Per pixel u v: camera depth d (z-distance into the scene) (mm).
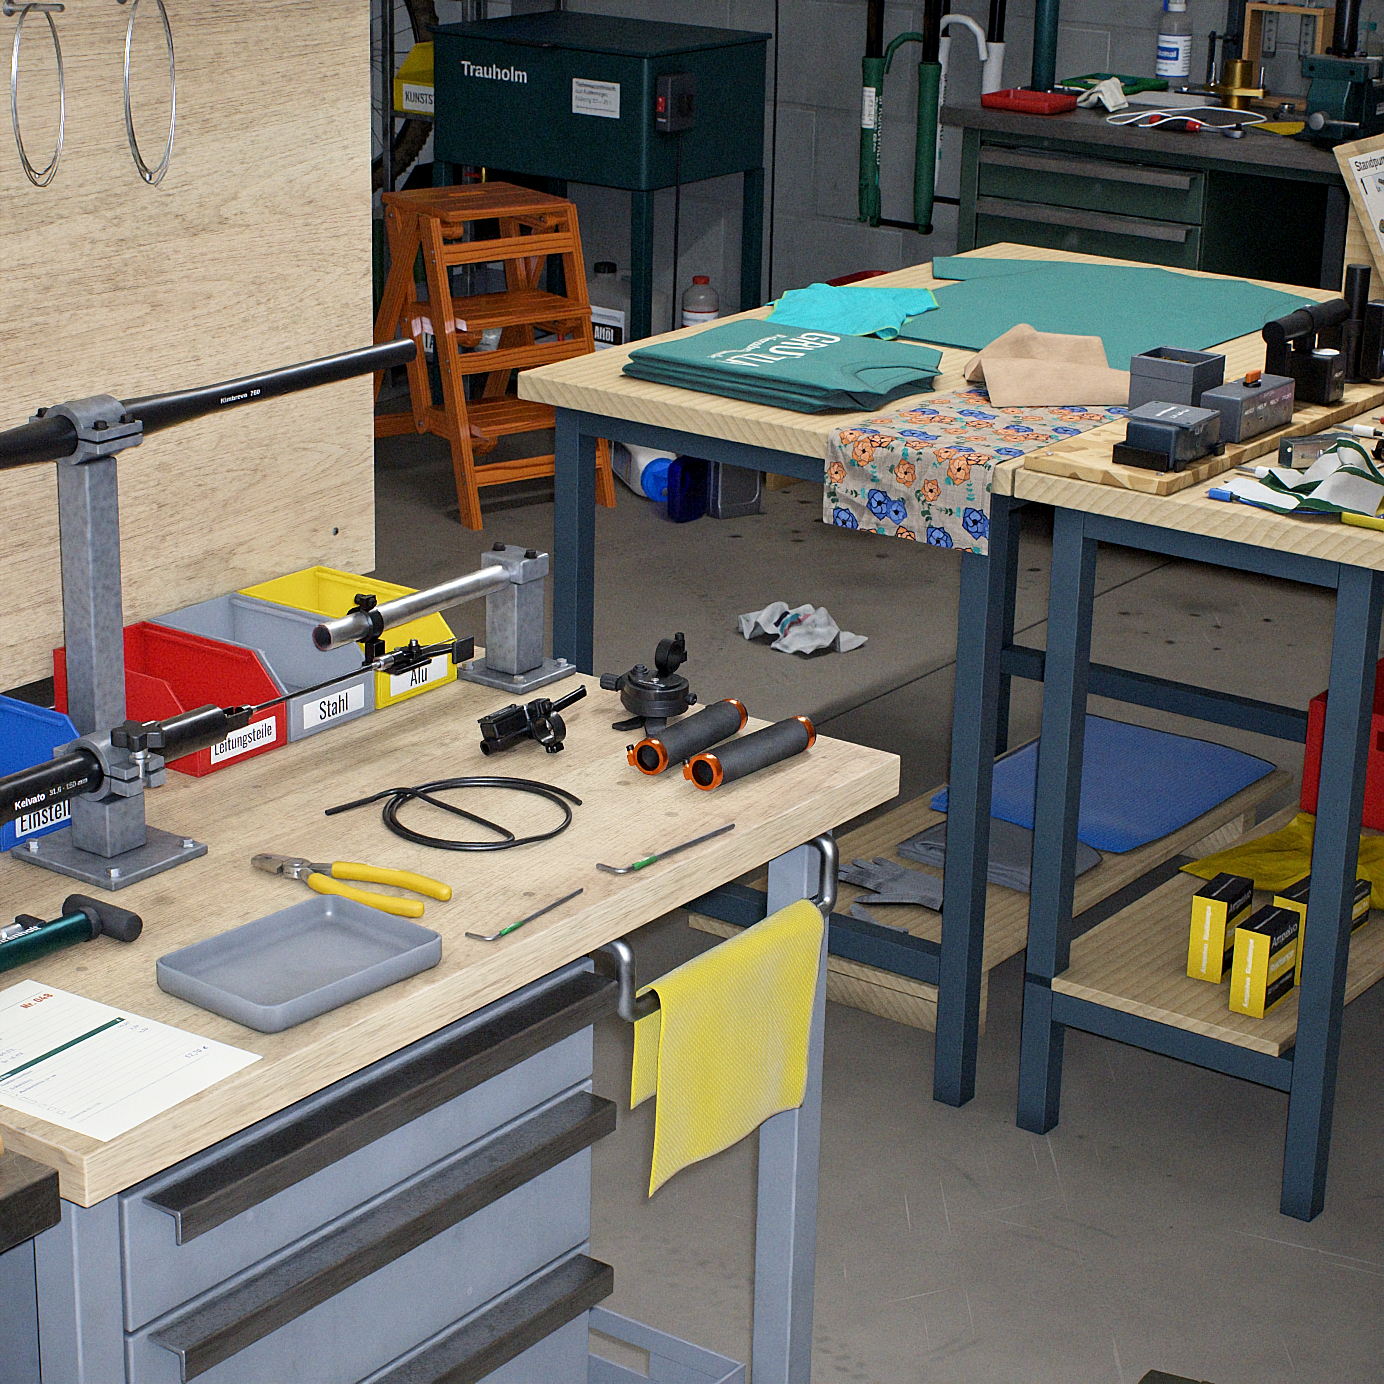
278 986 2146
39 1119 1955
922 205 6648
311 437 2814
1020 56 6873
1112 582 6268
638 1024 2445
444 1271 2321
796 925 2553
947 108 6228
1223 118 6133
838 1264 3627
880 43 6627
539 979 2360
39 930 2175
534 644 2786
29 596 2572
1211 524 3557
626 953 2372
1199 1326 3513
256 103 2668
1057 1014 3889
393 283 6602
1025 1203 3778
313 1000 2095
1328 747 3573
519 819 2464
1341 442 3589
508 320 6501
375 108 8008
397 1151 2243
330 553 2868
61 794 2294
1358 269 4044
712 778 2550
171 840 2383
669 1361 2855
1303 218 6382
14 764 2498
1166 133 5959
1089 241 6165
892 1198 3782
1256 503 3557
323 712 2644
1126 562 6405
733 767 2537
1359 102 5795
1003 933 4256
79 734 2501
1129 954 3953
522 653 2774
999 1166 3868
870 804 2601
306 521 2832
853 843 4559
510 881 2343
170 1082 2007
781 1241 2747
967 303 4577
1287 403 3847
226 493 2738
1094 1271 3625
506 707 2620
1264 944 3747
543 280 7753
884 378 4018
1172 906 4105
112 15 2514
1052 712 3782
